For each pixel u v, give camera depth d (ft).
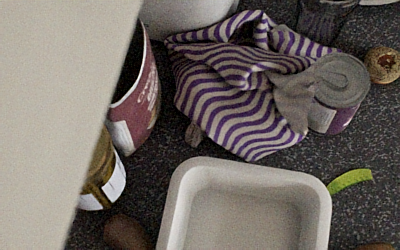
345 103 2.388
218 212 2.566
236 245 2.515
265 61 2.463
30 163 0.651
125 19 0.907
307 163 2.657
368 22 2.905
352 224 2.558
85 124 0.821
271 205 2.573
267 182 2.479
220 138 2.482
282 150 2.681
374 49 2.751
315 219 2.412
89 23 0.744
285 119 2.565
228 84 2.534
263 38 2.686
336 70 2.440
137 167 2.663
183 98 2.514
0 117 0.551
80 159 0.834
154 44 2.881
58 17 0.638
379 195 2.601
